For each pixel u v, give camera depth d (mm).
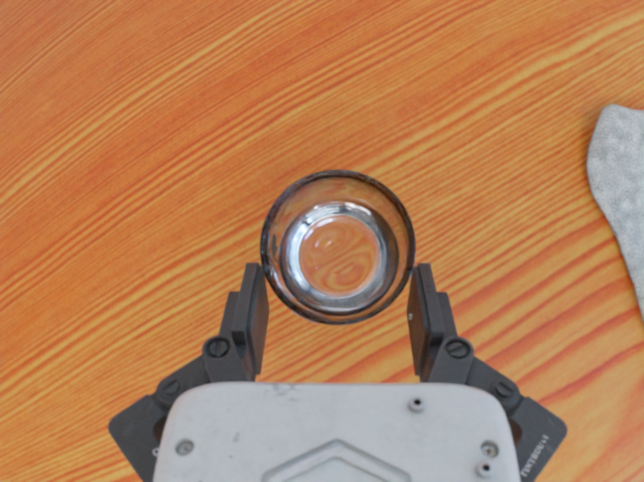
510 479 106
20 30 331
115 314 309
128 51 320
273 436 117
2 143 325
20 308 316
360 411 123
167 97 315
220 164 309
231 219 306
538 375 286
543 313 288
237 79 312
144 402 149
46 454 308
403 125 302
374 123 303
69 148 319
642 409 278
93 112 319
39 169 320
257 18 313
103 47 322
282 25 312
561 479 280
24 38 330
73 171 318
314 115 306
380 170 301
